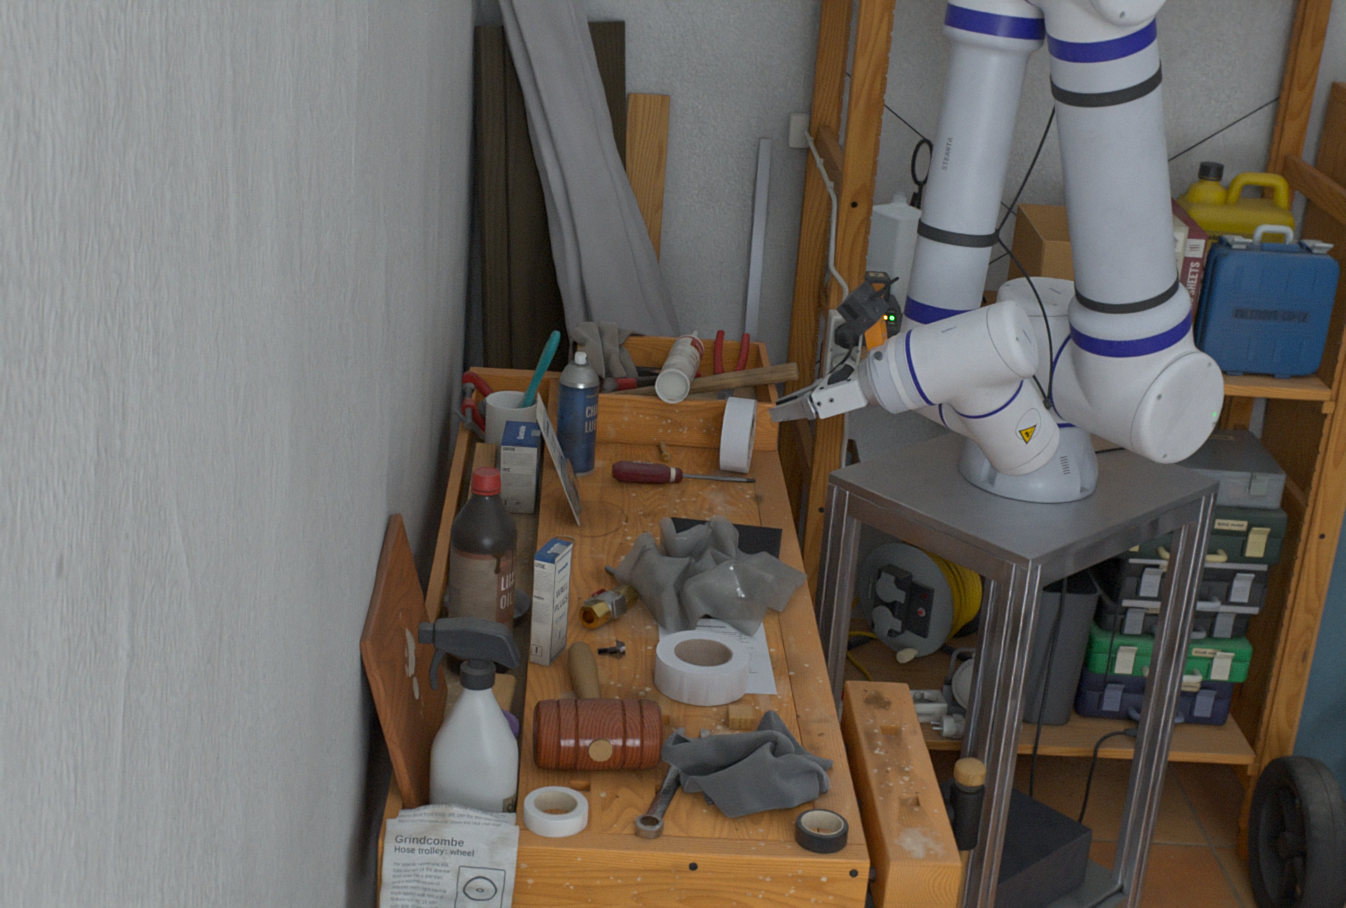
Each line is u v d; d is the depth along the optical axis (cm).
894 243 329.7
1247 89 347.7
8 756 66.4
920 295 251.7
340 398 159.0
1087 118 234.5
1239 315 313.2
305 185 132.4
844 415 299.2
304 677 145.3
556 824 184.3
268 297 118.7
